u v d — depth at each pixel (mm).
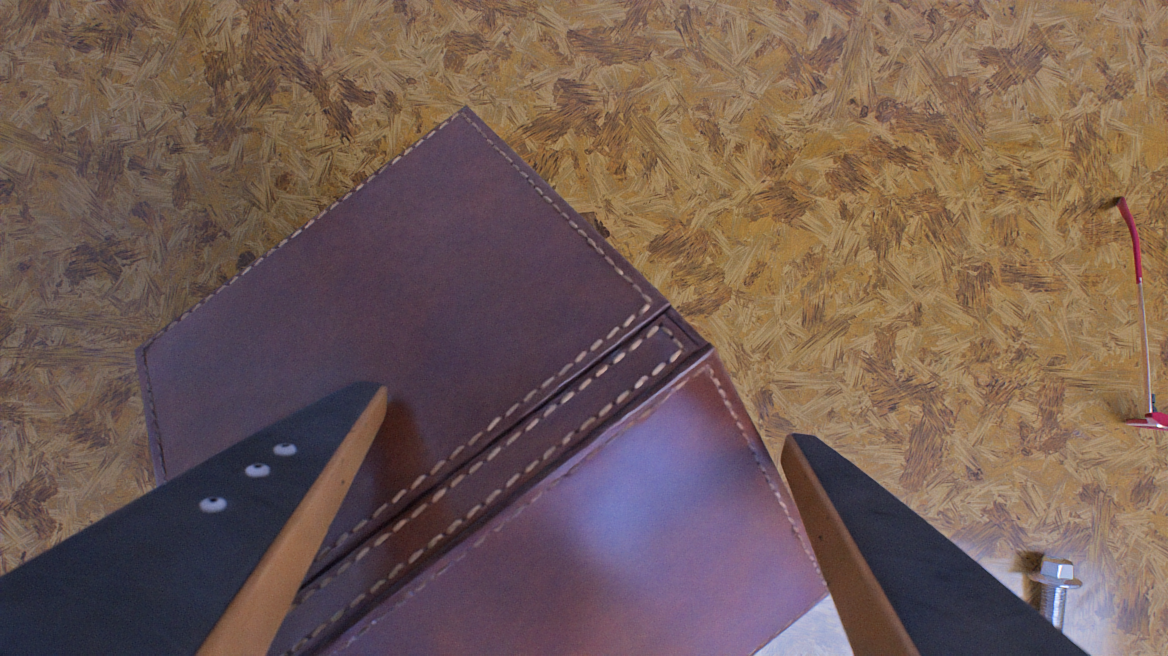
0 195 514
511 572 145
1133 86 508
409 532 140
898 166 504
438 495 142
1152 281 491
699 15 521
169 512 106
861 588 115
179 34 527
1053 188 500
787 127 509
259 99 519
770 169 506
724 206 503
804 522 143
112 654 81
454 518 138
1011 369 485
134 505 107
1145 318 449
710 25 520
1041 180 501
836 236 499
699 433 148
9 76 525
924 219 499
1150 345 485
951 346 488
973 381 485
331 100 518
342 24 525
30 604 86
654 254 500
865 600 113
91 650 81
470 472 143
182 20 528
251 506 110
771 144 508
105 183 514
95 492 487
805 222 500
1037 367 485
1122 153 502
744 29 519
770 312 493
